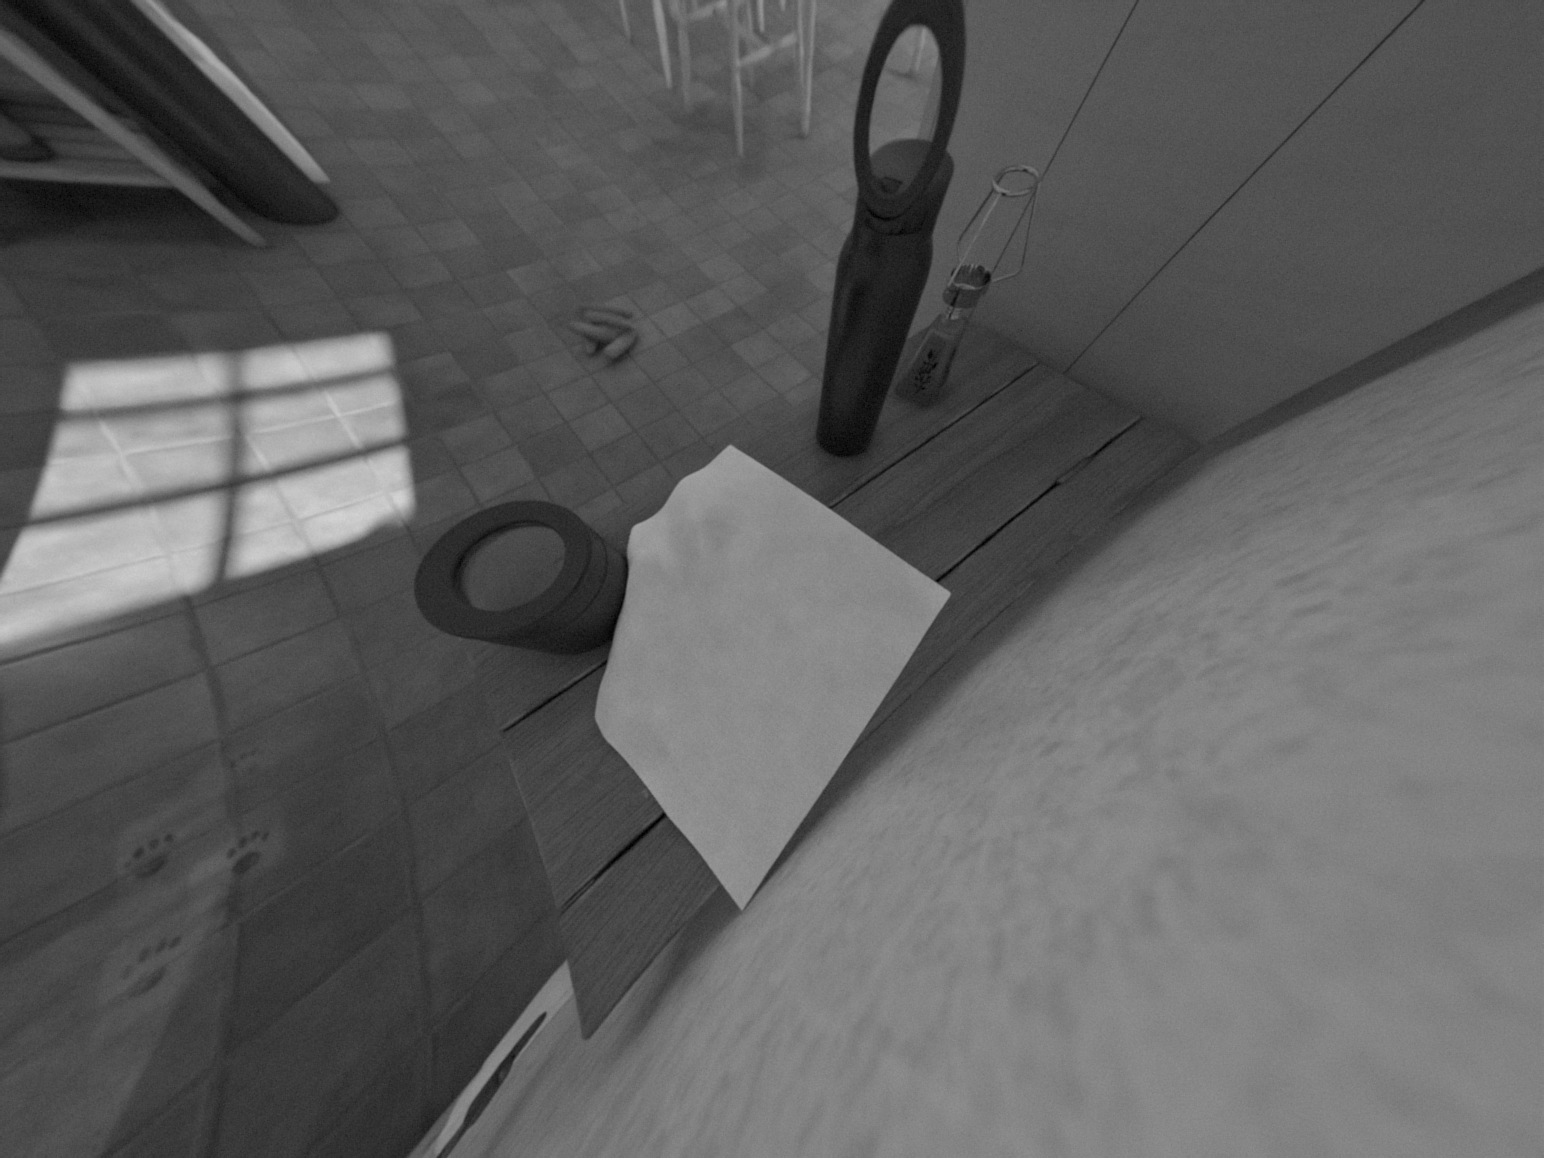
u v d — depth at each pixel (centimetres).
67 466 93.7
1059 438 42.7
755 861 25.8
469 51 182.5
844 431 37.8
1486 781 8.9
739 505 37.6
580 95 178.4
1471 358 29.3
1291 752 10.7
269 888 63.6
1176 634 17.5
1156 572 24.9
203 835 66.7
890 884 15.9
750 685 30.7
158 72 115.5
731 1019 17.4
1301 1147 6.9
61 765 71.5
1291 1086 7.2
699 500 36.2
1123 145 37.9
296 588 83.0
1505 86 29.8
